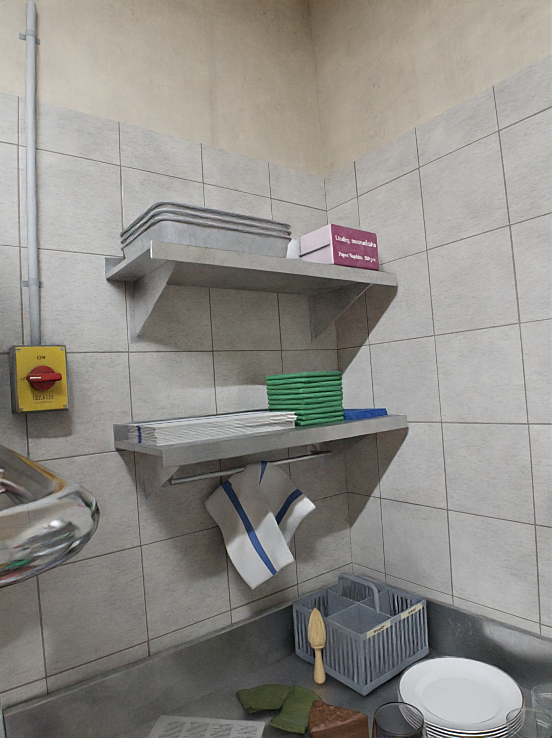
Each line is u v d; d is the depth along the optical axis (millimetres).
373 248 1104
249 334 1166
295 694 914
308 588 1220
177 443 834
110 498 935
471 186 1001
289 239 966
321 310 1270
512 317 942
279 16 1306
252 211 1199
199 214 836
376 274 1102
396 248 1167
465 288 1023
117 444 931
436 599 1101
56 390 836
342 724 779
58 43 930
